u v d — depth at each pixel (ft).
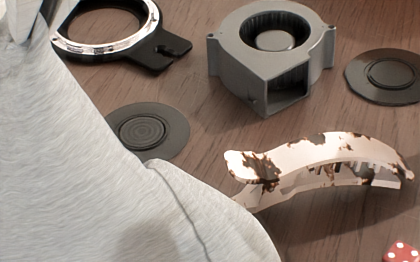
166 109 1.761
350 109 1.728
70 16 2.056
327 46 1.803
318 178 1.495
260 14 1.850
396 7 2.006
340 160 1.447
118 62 1.905
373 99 1.736
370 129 1.677
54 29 1.012
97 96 1.814
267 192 1.464
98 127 1.091
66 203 1.108
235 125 1.712
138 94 1.810
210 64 1.825
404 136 1.655
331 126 1.691
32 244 1.167
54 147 1.051
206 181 1.591
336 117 1.712
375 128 1.678
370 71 1.803
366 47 1.890
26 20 0.939
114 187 1.127
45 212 1.118
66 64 1.911
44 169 1.070
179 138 1.687
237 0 2.075
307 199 1.539
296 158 1.455
